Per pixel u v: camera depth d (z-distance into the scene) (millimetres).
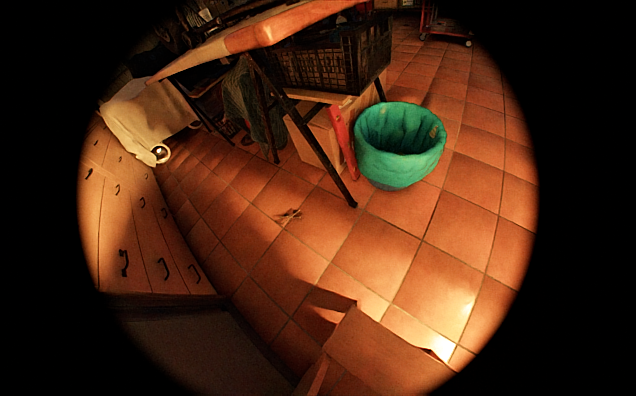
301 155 1003
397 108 692
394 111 706
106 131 1223
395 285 596
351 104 696
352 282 649
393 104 686
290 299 677
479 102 924
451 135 859
